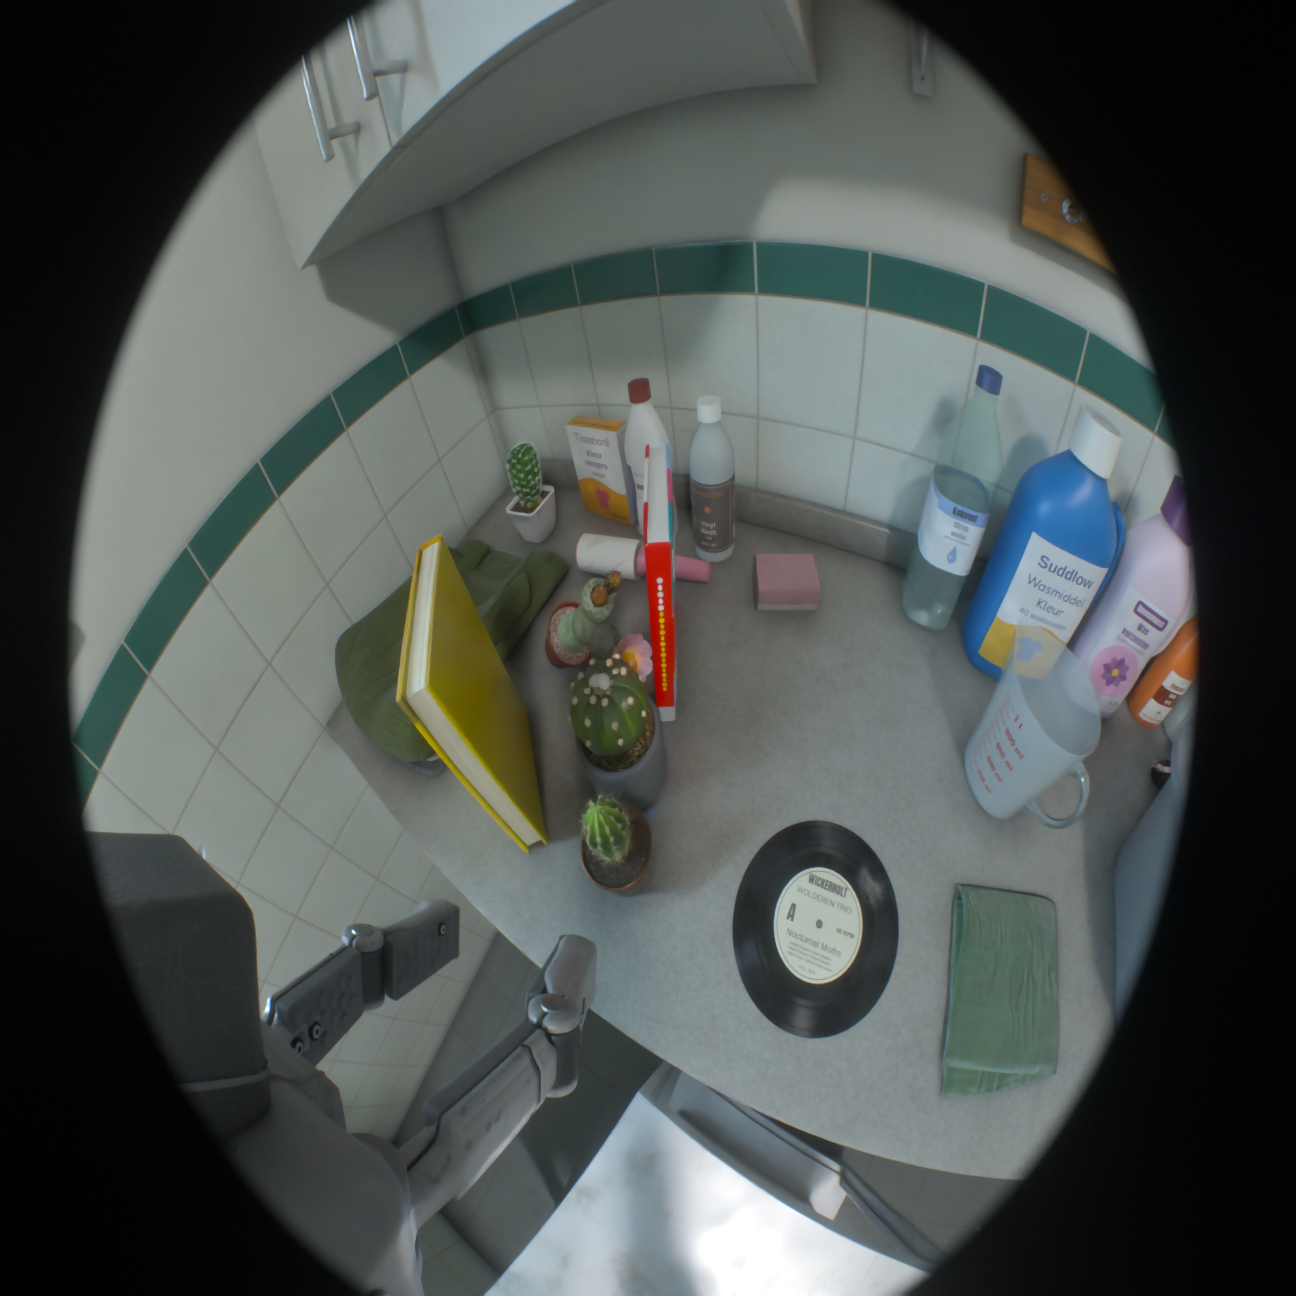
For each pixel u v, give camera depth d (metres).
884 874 0.319
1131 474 0.216
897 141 0.221
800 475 0.553
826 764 0.398
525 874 0.395
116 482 0.191
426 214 0.495
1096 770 0.276
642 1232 0.258
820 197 0.310
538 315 0.592
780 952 0.308
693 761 0.435
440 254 0.553
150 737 0.278
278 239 0.299
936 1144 0.170
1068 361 0.225
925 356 0.349
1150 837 0.156
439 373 0.636
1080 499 0.220
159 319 0.186
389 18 0.105
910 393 0.388
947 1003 0.235
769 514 0.607
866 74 0.189
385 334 0.519
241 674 0.418
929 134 0.196
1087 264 0.152
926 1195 0.477
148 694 0.273
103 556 0.191
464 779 0.303
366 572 0.605
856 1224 0.506
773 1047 0.265
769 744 0.426
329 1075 0.581
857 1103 0.218
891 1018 0.248
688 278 0.450
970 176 0.196
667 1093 0.421
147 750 0.273
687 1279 0.216
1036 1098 0.144
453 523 0.763
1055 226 0.153
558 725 0.494
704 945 0.328
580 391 0.660
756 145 0.303
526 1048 0.058
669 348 0.533
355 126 0.172
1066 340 0.215
